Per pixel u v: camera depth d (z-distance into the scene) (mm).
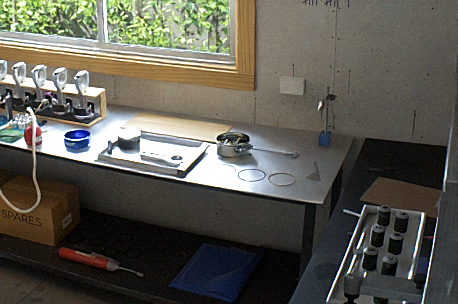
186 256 3342
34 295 3402
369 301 1486
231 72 3297
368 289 1307
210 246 3398
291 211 3291
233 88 3307
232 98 3342
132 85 3630
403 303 1424
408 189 2462
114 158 2957
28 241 3574
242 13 3205
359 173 2658
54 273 3318
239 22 3222
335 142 2989
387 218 1815
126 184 3789
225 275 3083
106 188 3869
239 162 2879
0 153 4250
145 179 3714
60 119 3488
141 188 3741
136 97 3633
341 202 2439
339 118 3070
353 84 3004
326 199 3179
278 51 3167
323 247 2148
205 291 3010
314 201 2473
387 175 2608
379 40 2901
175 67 3452
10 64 4044
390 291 1281
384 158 2767
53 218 3489
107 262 3245
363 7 2912
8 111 3483
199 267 3209
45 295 3399
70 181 3998
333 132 3098
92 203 3948
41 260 3379
